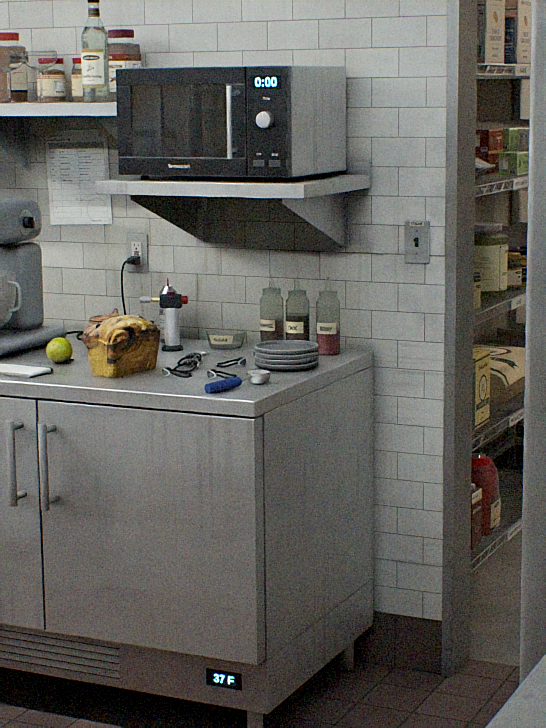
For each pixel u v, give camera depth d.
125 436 3.790
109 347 3.902
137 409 3.763
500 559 5.427
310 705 4.162
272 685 3.816
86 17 4.516
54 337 4.435
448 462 4.254
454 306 4.173
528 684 1.890
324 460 4.024
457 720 4.054
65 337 4.590
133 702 4.197
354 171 4.219
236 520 3.694
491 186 5.972
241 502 3.680
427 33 4.085
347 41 4.184
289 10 4.241
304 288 4.358
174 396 3.712
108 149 4.557
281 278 4.384
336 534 4.132
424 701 4.181
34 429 3.903
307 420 3.906
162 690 3.926
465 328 4.261
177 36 4.400
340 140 4.149
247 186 3.884
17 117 4.627
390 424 4.313
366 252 4.260
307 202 4.035
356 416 4.208
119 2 4.462
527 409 2.124
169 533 3.781
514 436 6.718
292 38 4.251
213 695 3.862
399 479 4.329
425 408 4.261
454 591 4.324
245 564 3.703
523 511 2.152
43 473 3.840
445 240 4.154
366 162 4.200
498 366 5.351
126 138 4.038
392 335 4.267
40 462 3.837
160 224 4.523
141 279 4.581
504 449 6.591
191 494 3.736
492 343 6.277
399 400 4.290
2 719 4.094
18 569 3.996
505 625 4.763
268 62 4.293
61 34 4.562
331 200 4.179
